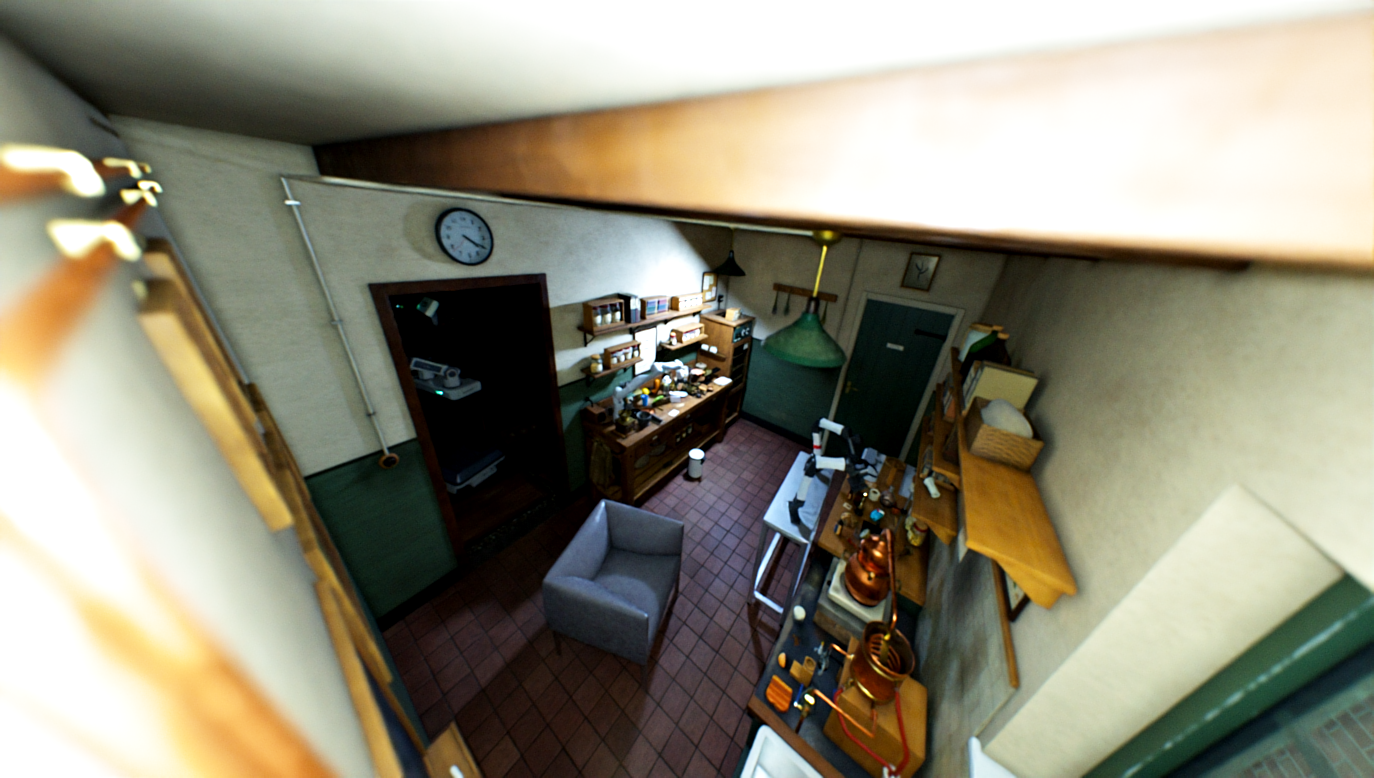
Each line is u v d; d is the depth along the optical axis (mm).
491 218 2075
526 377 5763
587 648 2286
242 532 388
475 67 376
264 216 1391
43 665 80
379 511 2035
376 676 788
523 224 2240
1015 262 2626
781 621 2507
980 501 1009
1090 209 238
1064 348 1284
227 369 687
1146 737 684
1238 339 611
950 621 1424
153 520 219
